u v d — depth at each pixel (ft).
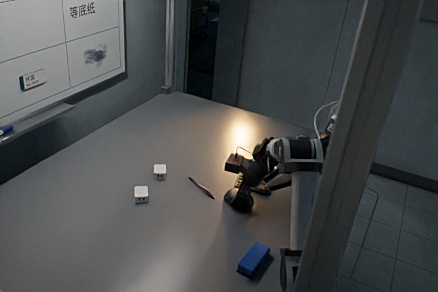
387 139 10.333
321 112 10.792
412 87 9.580
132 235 3.889
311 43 10.170
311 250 1.478
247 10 10.487
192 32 18.741
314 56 10.268
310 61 10.363
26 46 4.715
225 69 11.247
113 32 6.001
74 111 5.809
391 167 10.584
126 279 3.445
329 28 9.842
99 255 3.645
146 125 5.775
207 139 5.582
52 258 3.571
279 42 10.510
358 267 7.933
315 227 1.429
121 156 5.037
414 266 8.082
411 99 9.698
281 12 10.180
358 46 1.123
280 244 3.956
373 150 1.225
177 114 6.157
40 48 4.903
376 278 7.731
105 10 5.719
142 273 3.512
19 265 3.473
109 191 4.429
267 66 10.917
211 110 6.379
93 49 5.725
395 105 9.911
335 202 1.388
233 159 4.197
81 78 5.676
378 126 1.189
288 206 4.471
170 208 4.269
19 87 4.793
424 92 9.511
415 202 9.927
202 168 4.960
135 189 4.358
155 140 5.439
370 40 1.104
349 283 7.570
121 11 6.028
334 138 1.262
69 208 4.144
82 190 4.407
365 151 1.237
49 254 3.607
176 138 5.533
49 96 5.249
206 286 3.452
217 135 5.703
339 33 9.790
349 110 1.206
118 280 3.429
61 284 3.346
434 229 9.112
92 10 5.495
